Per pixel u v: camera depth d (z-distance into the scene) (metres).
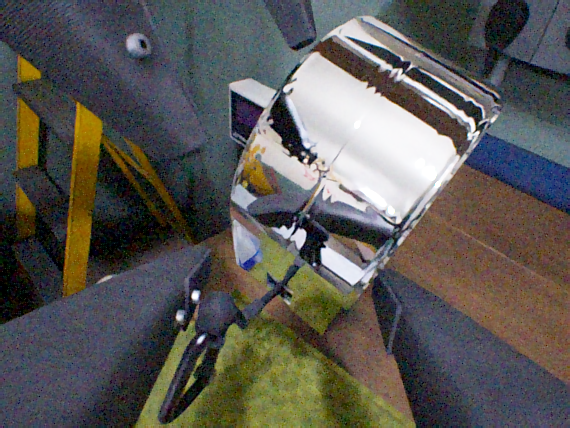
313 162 0.090
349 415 0.311
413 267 0.447
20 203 1.218
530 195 0.577
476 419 0.054
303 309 0.132
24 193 1.210
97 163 0.921
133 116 0.060
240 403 0.311
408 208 0.084
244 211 0.107
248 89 0.812
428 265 0.451
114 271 1.537
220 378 0.325
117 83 0.055
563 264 0.471
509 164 0.581
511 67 0.537
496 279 0.443
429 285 0.428
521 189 0.583
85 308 0.068
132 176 1.456
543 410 0.055
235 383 0.323
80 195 0.933
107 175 1.447
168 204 1.146
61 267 1.514
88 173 0.918
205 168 1.297
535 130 0.548
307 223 0.095
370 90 0.089
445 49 0.590
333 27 0.716
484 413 0.054
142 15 0.058
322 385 0.328
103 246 1.603
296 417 0.306
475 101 0.088
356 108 0.088
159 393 0.311
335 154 0.088
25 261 1.217
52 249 1.446
